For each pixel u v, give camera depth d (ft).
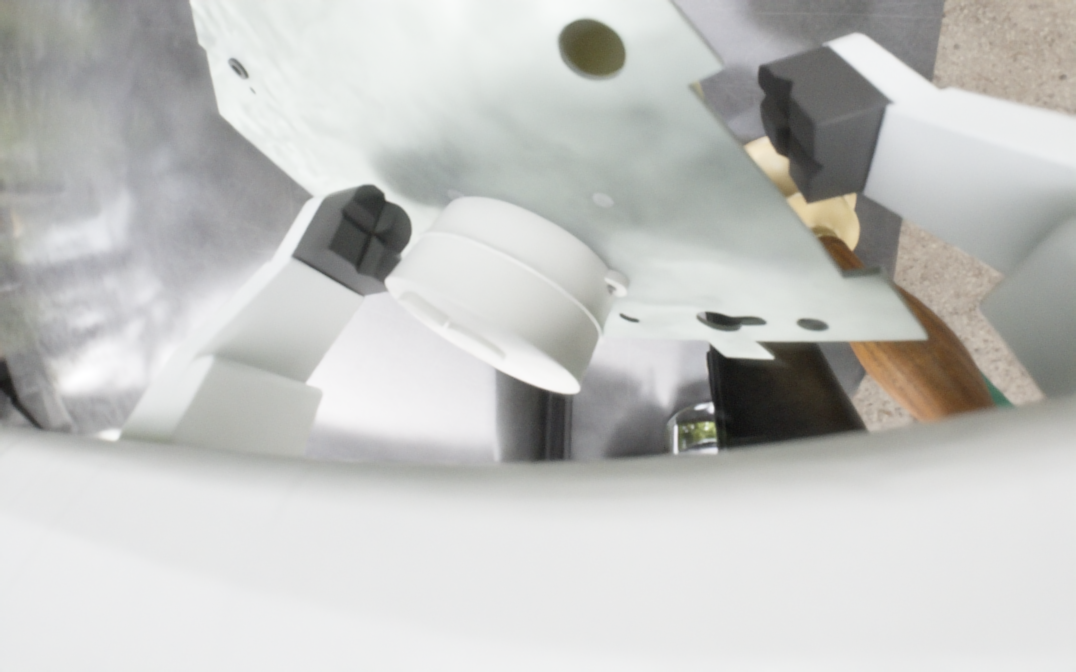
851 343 0.323
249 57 0.238
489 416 0.723
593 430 0.936
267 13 0.191
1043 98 3.035
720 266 0.168
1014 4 2.984
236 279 0.877
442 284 0.172
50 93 1.037
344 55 0.185
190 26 0.809
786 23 0.646
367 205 0.227
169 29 0.824
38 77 1.064
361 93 0.201
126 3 0.874
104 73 0.920
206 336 0.164
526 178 0.186
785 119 0.176
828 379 0.461
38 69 1.062
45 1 1.030
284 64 0.221
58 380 1.337
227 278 0.888
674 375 0.837
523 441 0.743
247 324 0.175
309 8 0.172
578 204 0.182
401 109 0.194
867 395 3.997
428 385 0.749
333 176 0.315
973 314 3.520
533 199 0.196
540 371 0.196
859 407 4.049
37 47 1.060
